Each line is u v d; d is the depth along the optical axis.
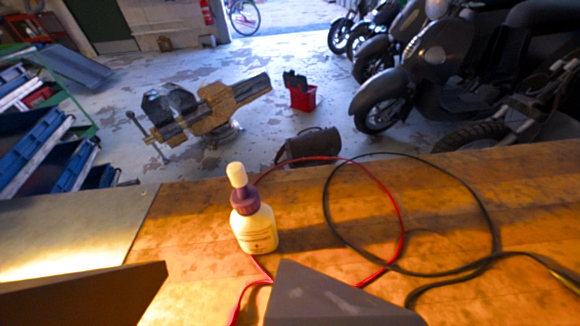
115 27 4.233
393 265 0.220
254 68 3.252
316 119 2.058
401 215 0.261
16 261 0.252
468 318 0.184
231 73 3.166
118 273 0.083
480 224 0.245
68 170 0.932
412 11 1.855
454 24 1.203
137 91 2.918
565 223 0.239
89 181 1.208
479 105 1.515
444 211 0.261
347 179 0.310
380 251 0.231
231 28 5.708
